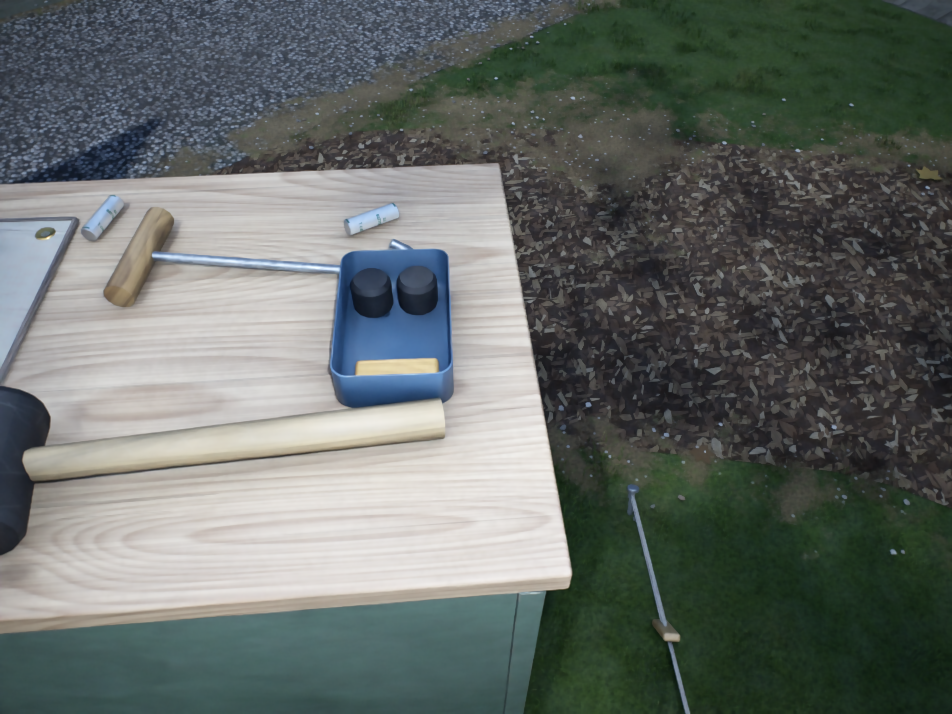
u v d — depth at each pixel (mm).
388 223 678
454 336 588
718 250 1812
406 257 600
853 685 1150
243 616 465
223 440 484
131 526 477
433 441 522
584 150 2081
